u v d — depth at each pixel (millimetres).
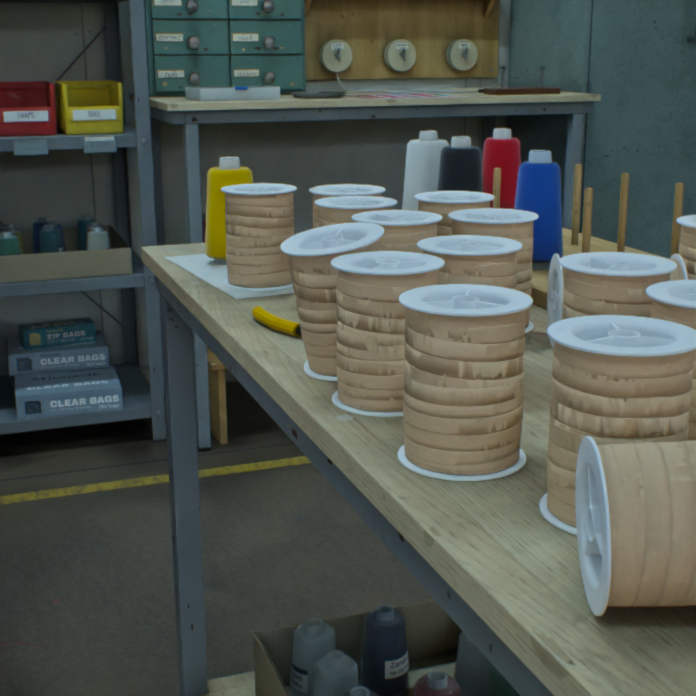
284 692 1289
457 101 2898
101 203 3244
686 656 444
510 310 602
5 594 2161
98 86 2977
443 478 623
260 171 3384
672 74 3257
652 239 3378
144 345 3395
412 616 1491
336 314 785
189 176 2718
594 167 3245
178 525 1371
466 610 552
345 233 823
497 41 3529
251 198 1078
